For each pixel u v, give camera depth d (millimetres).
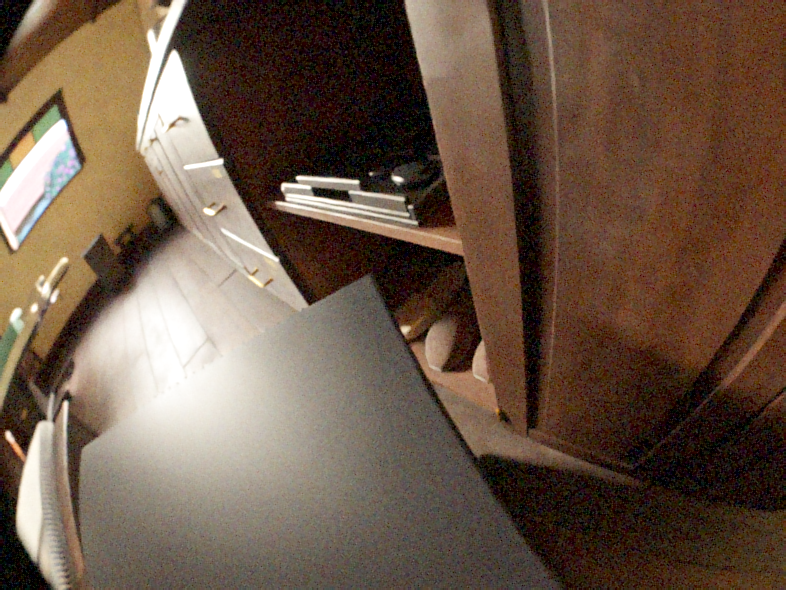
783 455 193
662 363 221
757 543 280
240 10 310
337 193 433
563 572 387
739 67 76
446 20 130
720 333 170
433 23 134
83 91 946
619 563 372
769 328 142
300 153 561
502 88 147
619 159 142
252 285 1146
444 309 760
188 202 976
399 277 869
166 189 1374
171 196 1351
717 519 361
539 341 300
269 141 492
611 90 120
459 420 648
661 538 380
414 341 707
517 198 196
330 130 603
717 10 65
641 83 110
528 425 477
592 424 359
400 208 329
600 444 392
